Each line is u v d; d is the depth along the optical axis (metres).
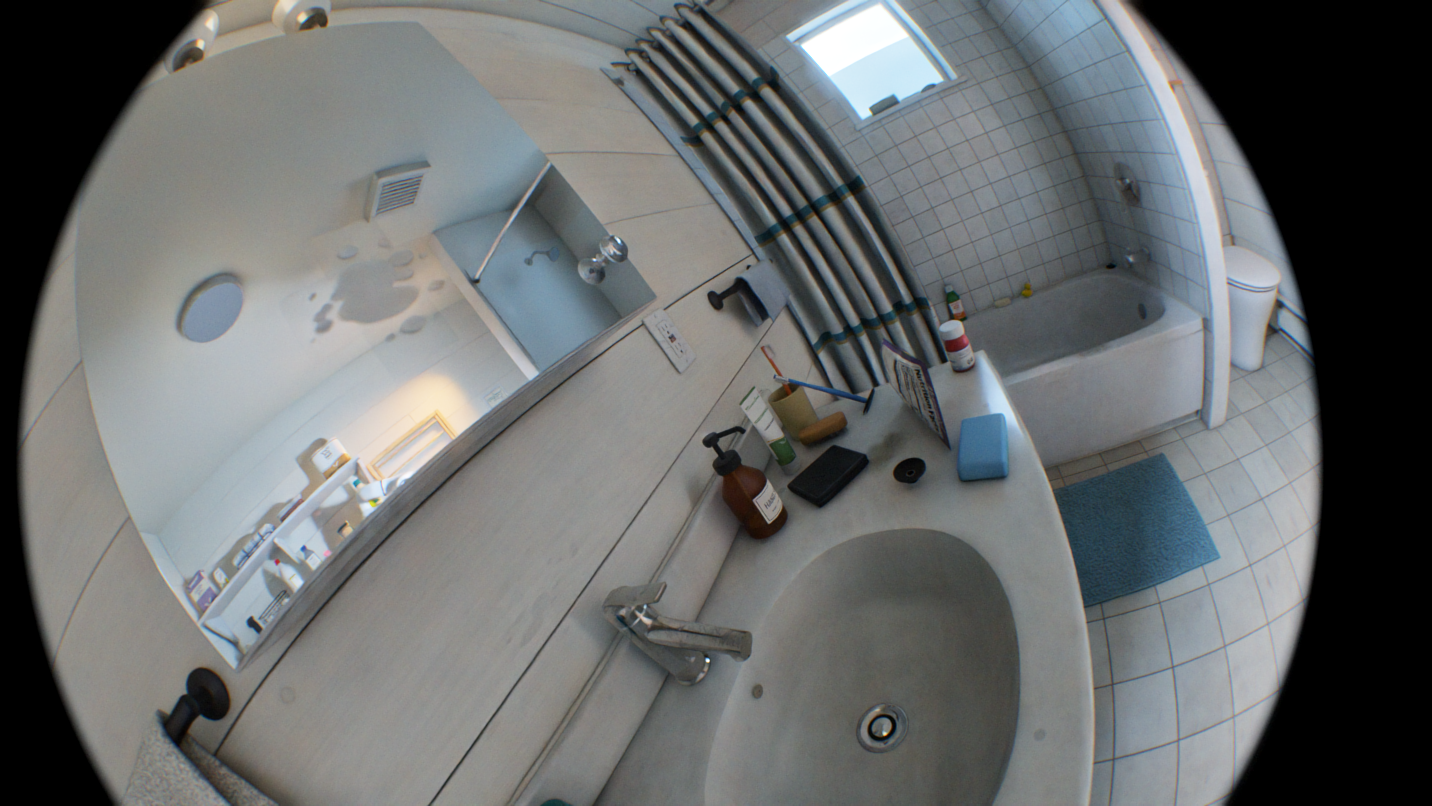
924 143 1.009
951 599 0.377
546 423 0.440
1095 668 0.456
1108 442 0.783
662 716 0.389
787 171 0.887
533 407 0.433
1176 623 0.297
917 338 0.994
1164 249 0.367
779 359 0.960
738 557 0.560
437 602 0.304
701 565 0.533
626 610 0.363
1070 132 0.535
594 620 0.418
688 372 0.661
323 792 0.156
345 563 0.238
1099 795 0.219
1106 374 0.672
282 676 0.176
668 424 0.591
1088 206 0.710
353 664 0.229
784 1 0.776
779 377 0.676
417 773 0.229
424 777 0.231
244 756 0.114
